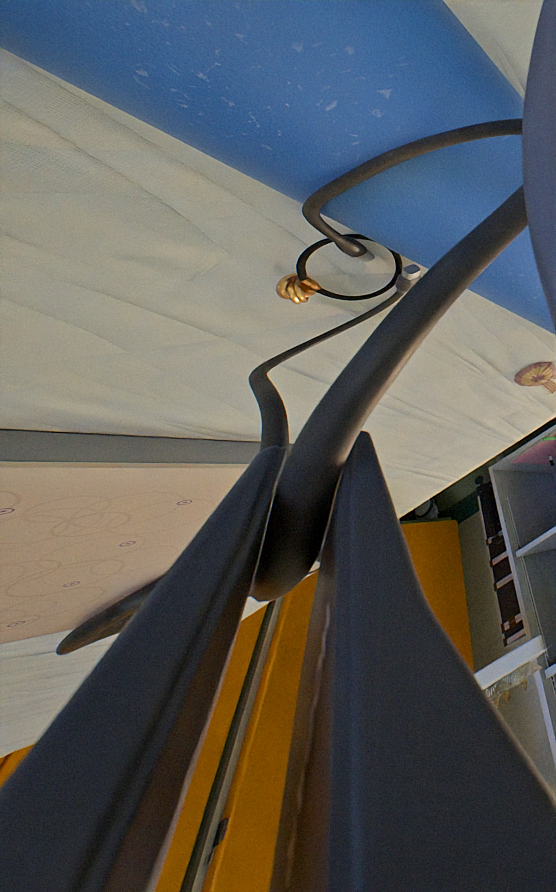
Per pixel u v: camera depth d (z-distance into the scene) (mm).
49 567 226
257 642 1009
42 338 171
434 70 117
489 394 364
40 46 88
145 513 231
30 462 184
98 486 203
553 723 944
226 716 833
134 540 243
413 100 115
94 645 354
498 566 1561
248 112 102
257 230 180
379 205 137
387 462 365
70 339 176
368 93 107
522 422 434
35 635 262
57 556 223
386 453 354
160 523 243
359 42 101
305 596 1115
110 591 266
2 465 177
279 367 237
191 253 174
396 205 137
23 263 151
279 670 951
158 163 148
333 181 120
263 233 182
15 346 168
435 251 165
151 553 258
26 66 119
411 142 115
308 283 186
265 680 924
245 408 247
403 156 116
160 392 213
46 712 398
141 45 86
